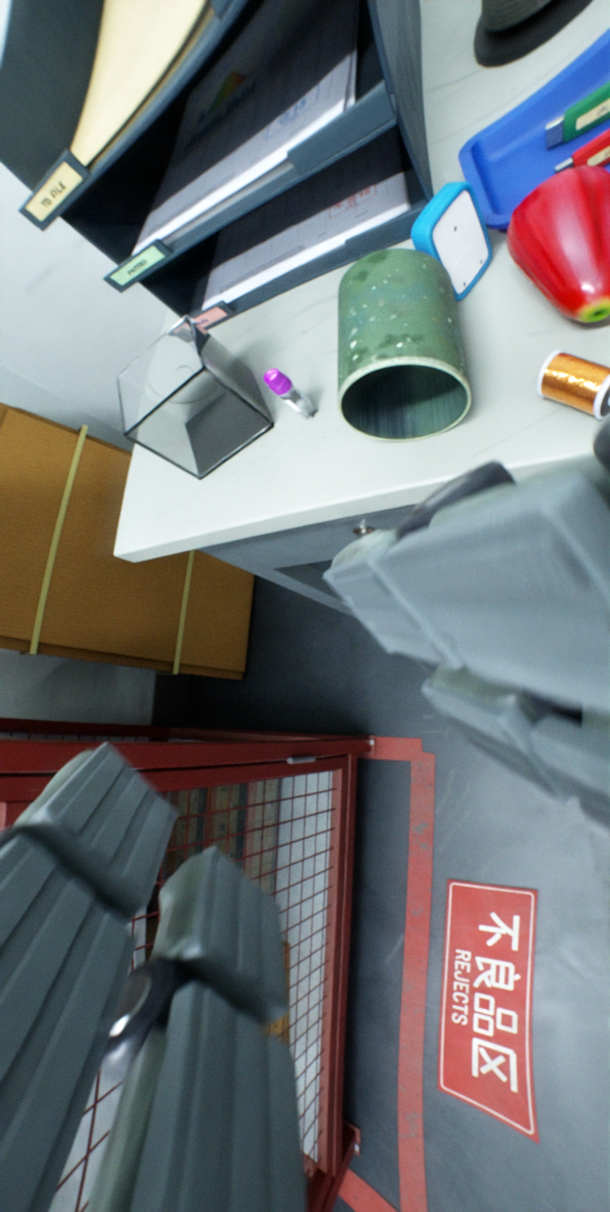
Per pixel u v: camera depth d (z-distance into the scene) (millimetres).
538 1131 669
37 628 873
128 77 272
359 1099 818
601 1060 649
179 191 356
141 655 1028
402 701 1005
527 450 239
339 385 239
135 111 251
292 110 291
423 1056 782
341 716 1071
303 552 439
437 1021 789
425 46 375
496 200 280
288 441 331
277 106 305
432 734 954
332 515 316
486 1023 745
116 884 55
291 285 373
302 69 299
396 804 956
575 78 255
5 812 380
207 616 1164
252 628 1267
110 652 977
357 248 332
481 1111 712
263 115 314
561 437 230
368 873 947
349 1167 798
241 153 314
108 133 265
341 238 352
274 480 329
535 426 239
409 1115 765
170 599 1096
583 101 245
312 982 844
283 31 333
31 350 890
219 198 309
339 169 385
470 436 258
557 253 205
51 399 1040
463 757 910
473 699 69
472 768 896
